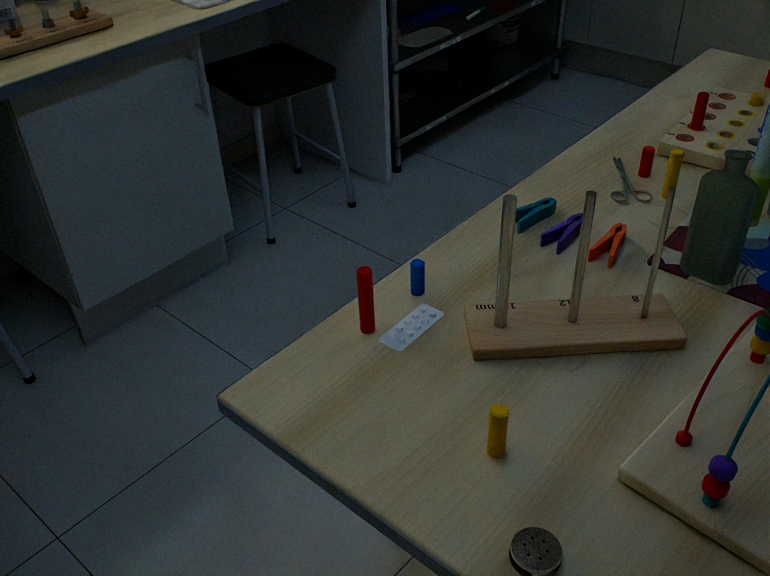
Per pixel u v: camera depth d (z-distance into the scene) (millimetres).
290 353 944
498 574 697
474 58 3292
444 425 842
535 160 2844
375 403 872
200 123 2011
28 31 1738
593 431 829
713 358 913
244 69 2330
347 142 2769
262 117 2922
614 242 1074
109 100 1786
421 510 755
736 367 869
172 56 1868
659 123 1413
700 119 1319
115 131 1830
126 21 1847
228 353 2048
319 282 2286
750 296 999
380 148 2665
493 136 3009
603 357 921
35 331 2146
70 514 1652
